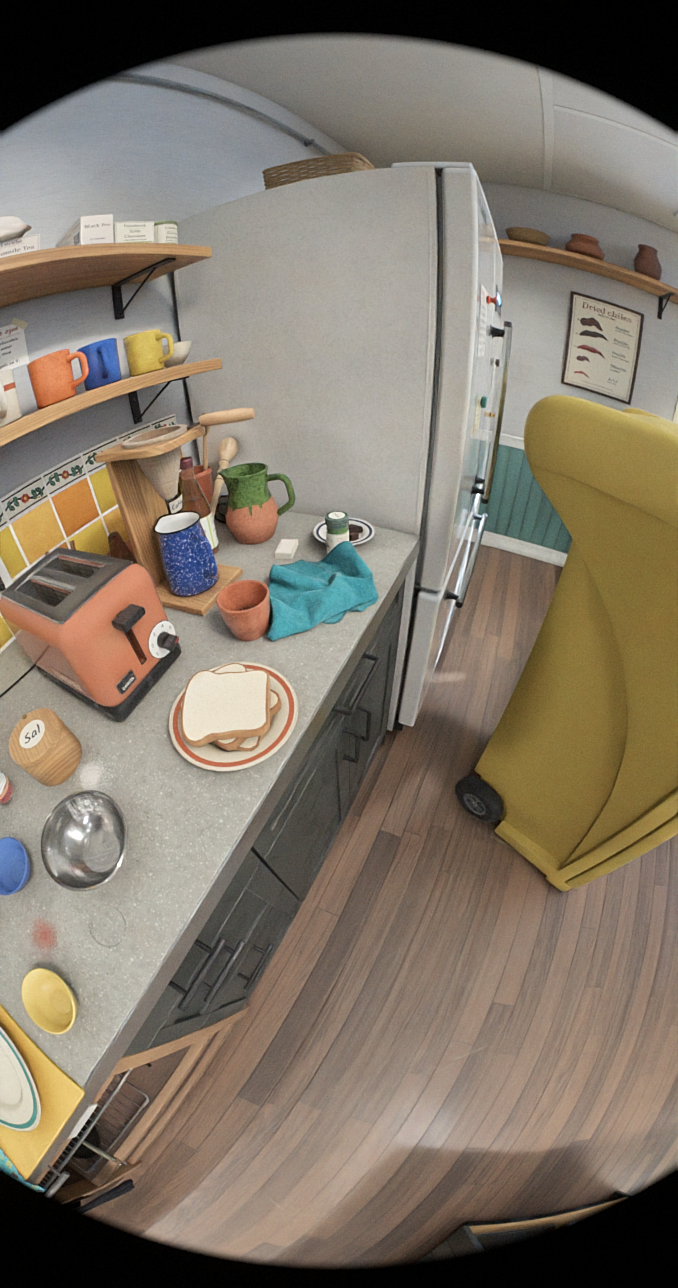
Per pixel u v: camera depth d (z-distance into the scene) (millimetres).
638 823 647
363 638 615
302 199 377
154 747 461
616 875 1002
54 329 431
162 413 814
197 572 639
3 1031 137
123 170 228
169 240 412
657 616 486
